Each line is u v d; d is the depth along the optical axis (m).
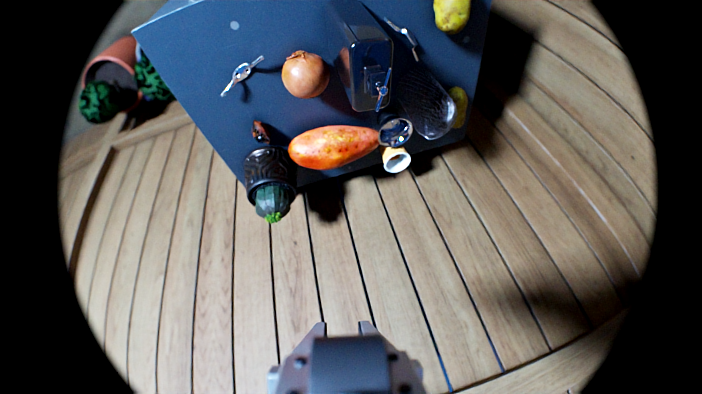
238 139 0.517
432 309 0.518
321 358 0.106
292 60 0.381
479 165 0.710
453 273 0.553
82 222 0.785
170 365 0.511
